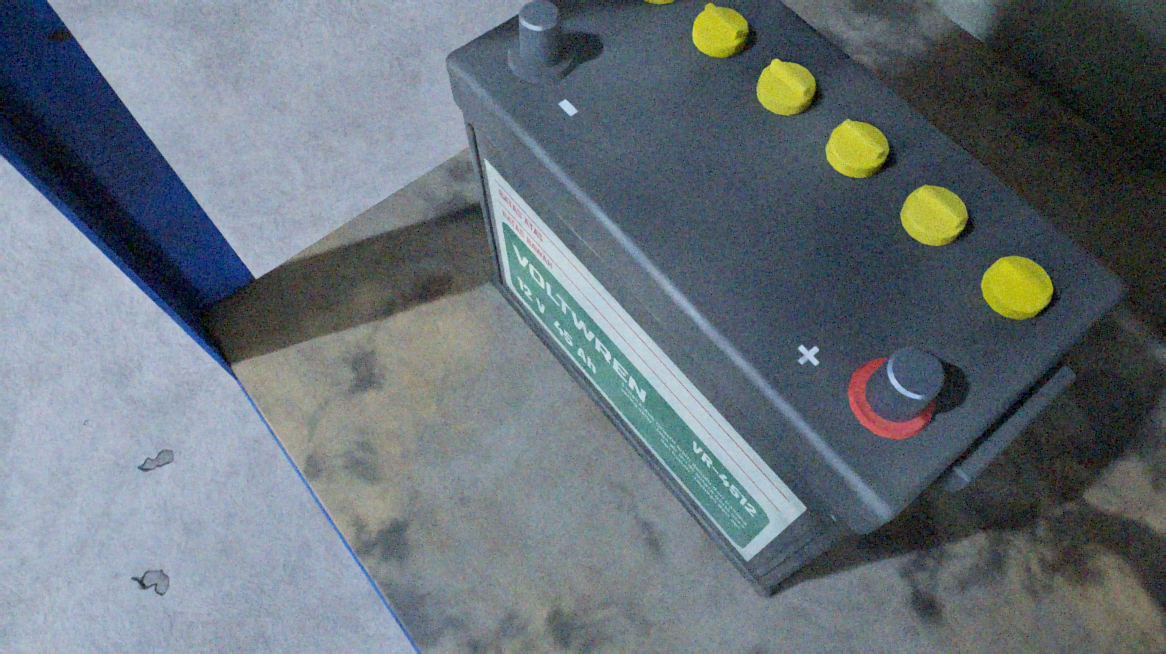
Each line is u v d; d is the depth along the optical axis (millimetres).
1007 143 555
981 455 267
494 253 450
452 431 465
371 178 781
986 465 266
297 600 614
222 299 501
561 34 312
